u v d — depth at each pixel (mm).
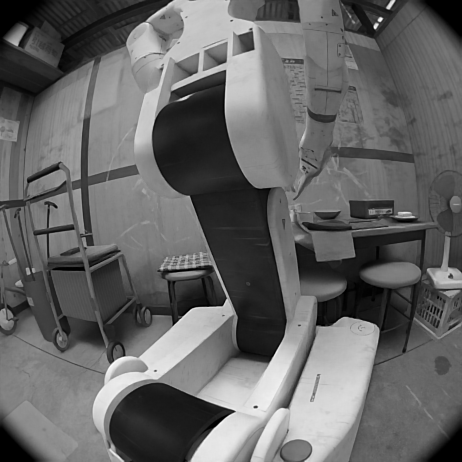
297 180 1228
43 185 1322
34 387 483
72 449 274
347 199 1224
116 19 1085
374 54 1024
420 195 1144
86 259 786
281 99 257
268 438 142
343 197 1224
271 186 275
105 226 1331
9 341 728
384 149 1155
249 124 208
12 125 1023
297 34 1060
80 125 1239
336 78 345
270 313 419
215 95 225
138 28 362
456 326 596
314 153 631
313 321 470
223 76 261
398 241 727
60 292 855
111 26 1283
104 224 1330
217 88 231
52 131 1253
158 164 277
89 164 1278
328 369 331
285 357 311
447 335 593
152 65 367
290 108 303
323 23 247
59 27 903
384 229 683
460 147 633
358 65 1064
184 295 1359
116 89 1191
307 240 688
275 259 350
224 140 227
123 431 154
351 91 1109
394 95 1075
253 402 222
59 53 999
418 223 695
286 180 255
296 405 260
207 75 257
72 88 1192
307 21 262
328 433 185
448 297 593
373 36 978
